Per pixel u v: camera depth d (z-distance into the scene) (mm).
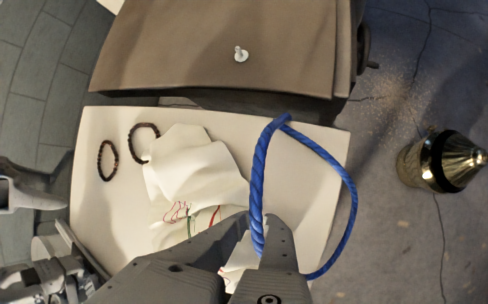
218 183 190
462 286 641
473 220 666
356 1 431
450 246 723
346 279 946
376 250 901
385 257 879
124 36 284
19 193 122
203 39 225
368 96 944
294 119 832
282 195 202
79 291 251
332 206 185
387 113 906
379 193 916
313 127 194
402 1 814
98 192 302
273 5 196
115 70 283
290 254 70
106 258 294
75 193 332
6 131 487
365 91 949
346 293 938
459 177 438
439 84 772
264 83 198
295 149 200
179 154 176
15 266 159
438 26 728
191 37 232
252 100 270
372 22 913
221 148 183
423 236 803
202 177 192
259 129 213
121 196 279
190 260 69
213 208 204
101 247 299
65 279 207
